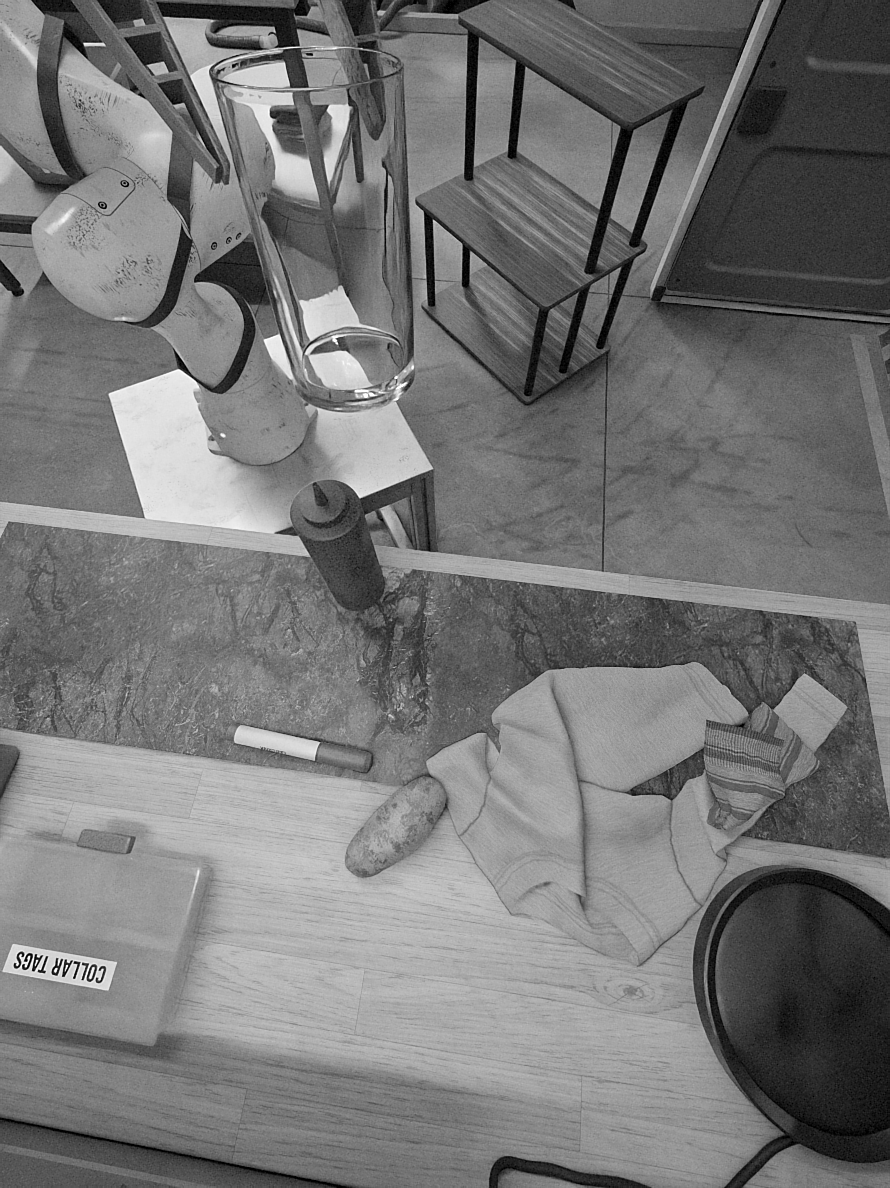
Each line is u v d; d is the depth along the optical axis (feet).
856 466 5.346
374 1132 1.251
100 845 1.387
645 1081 1.279
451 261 6.603
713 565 4.951
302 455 2.735
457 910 1.422
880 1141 1.185
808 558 4.963
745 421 5.584
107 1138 1.257
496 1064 1.296
